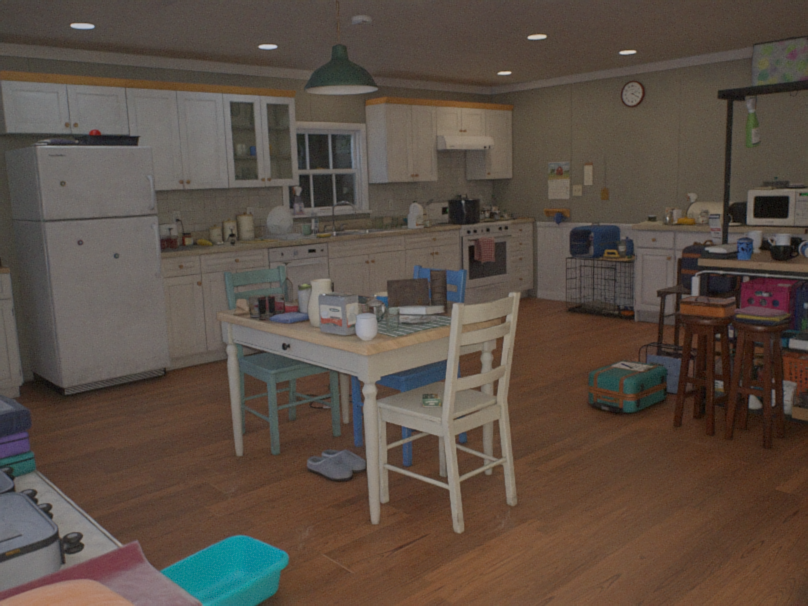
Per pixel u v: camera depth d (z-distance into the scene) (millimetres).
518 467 3536
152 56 5795
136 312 5180
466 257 7606
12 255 5320
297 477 3504
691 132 6868
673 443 3781
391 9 4494
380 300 3284
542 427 4088
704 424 4049
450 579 2566
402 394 3224
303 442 3977
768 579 2499
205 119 5889
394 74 7230
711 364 3838
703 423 4066
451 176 8256
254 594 2387
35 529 1646
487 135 8145
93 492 3409
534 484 3334
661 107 7053
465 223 7601
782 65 3937
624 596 2427
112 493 3390
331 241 6447
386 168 7237
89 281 4941
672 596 2418
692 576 2533
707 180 6817
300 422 4313
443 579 2567
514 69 7163
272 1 4202
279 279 4227
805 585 2456
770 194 5907
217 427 4273
